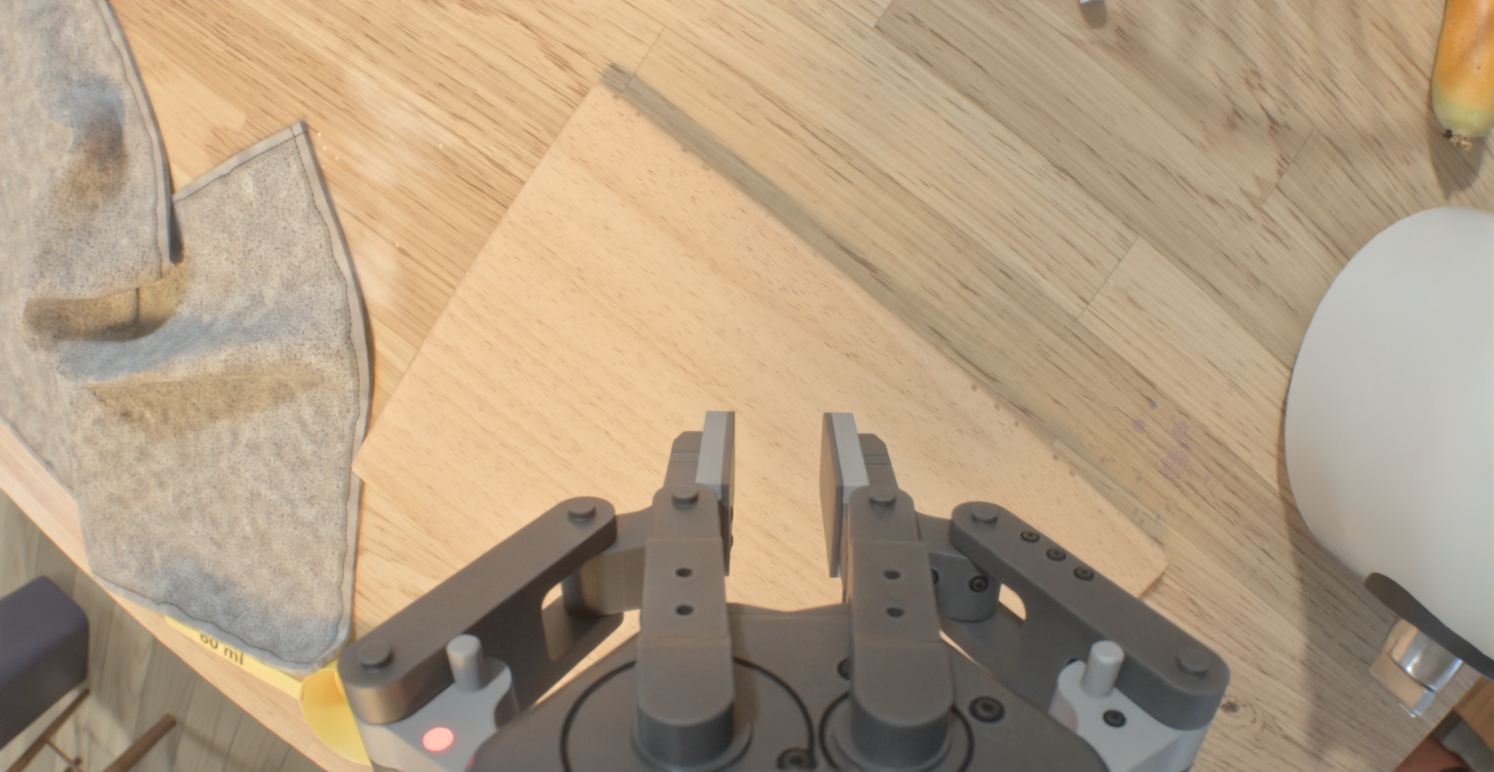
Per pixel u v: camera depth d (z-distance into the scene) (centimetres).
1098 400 31.1
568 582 14.3
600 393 31.2
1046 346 30.8
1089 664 10.9
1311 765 35.1
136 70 30.8
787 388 30.4
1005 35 27.7
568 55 29.5
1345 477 25.2
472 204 31.4
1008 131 28.7
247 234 32.2
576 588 14.3
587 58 29.5
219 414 35.0
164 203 31.6
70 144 28.7
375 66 30.2
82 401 34.1
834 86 28.9
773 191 30.2
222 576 37.4
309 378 33.1
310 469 35.1
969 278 30.4
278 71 30.6
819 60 28.7
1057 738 9.5
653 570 11.9
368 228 32.1
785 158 29.8
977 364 31.2
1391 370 22.9
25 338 29.3
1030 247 29.8
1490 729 92.4
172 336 33.0
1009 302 30.4
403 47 29.9
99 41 30.4
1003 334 30.8
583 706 10.1
